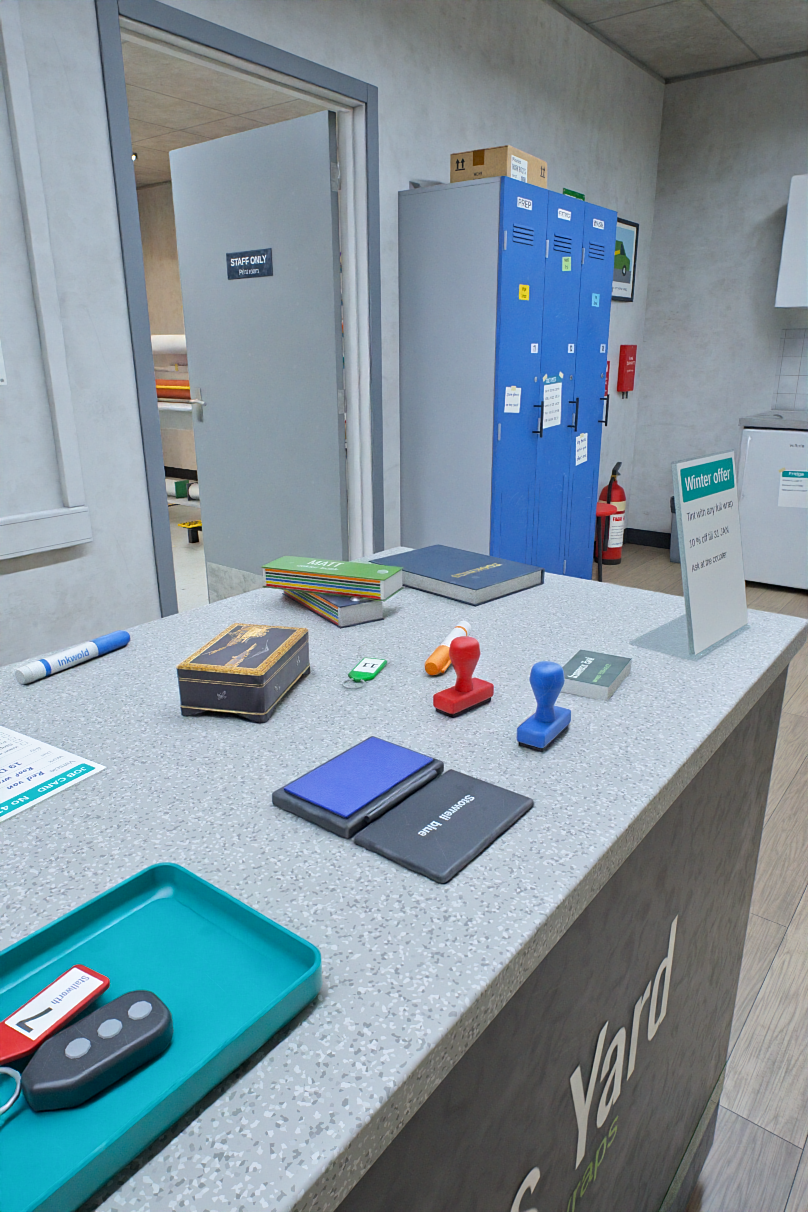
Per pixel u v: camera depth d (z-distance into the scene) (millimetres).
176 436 8009
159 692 775
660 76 4455
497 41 3237
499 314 2812
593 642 905
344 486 3194
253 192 3080
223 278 3307
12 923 462
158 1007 379
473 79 3161
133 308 2173
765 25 3758
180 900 475
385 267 2961
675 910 763
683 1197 1117
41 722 713
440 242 2881
